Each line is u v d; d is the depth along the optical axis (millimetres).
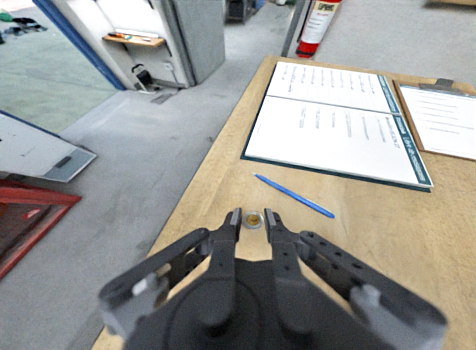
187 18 1259
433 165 246
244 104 313
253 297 55
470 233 190
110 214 977
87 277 799
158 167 1182
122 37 1222
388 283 58
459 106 334
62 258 840
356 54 1068
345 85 346
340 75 370
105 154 1227
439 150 259
